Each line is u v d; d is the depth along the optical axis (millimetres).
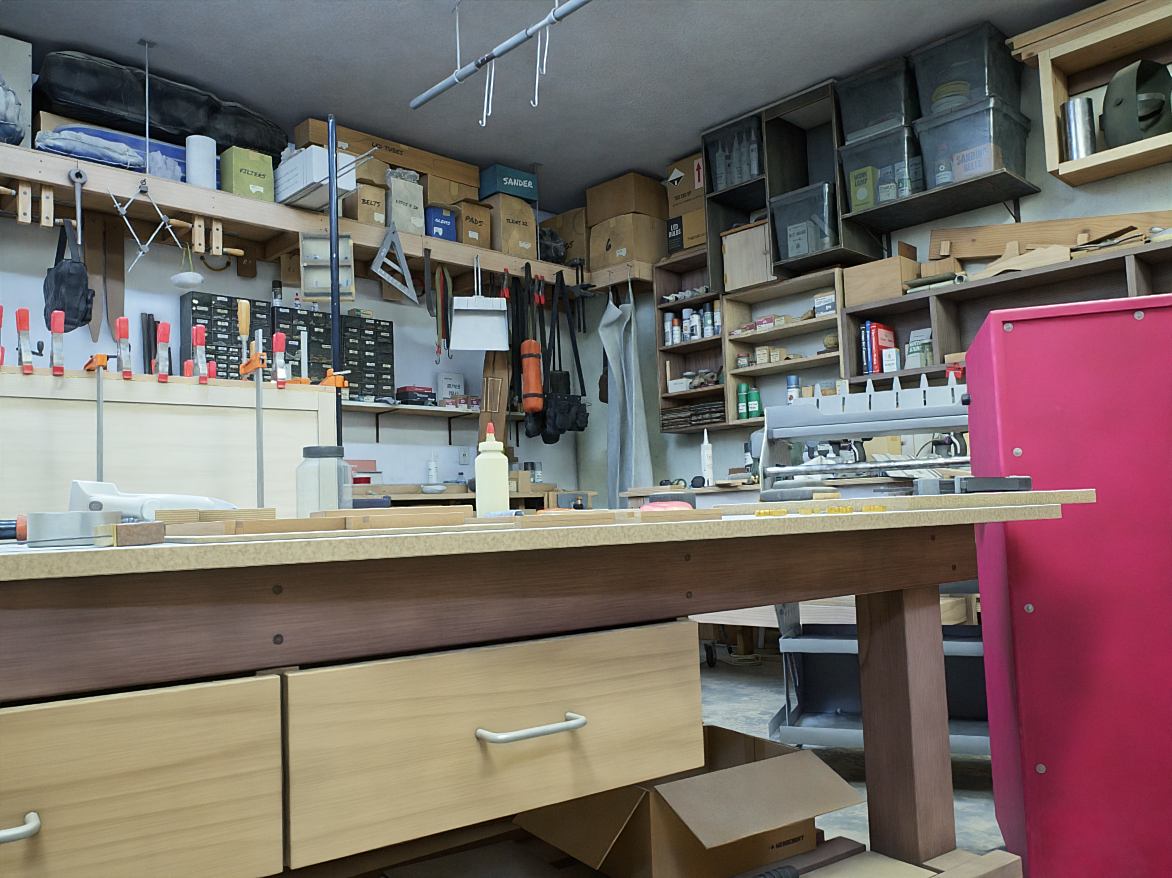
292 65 4114
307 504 2705
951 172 4044
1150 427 1482
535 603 921
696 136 5071
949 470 3343
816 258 4538
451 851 1359
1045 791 1497
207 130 4179
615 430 5380
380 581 831
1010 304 4179
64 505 2296
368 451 5129
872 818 1354
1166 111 3691
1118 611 1480
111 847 678
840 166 4410
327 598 802
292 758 758
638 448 5194
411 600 846
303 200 4220
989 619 1837
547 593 930
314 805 765
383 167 4811
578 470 6229
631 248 5388
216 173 4195
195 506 1593
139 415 2427
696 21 3877
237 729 735
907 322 4537
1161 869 1442
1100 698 1481
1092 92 3956
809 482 1519
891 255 4607
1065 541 1510
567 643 919
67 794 665
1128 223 3766
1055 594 1510
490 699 865
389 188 4635
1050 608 1511
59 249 3694
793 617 2720
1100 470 1500
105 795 679
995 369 1549
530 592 919
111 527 755
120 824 683
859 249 4475
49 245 4087
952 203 4210
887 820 1332
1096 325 1514
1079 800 1482
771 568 1114
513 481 4910
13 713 651
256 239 4698
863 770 2571
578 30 3912
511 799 869
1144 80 3738
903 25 3976
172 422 2479
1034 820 1491
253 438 2618
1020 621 1514
